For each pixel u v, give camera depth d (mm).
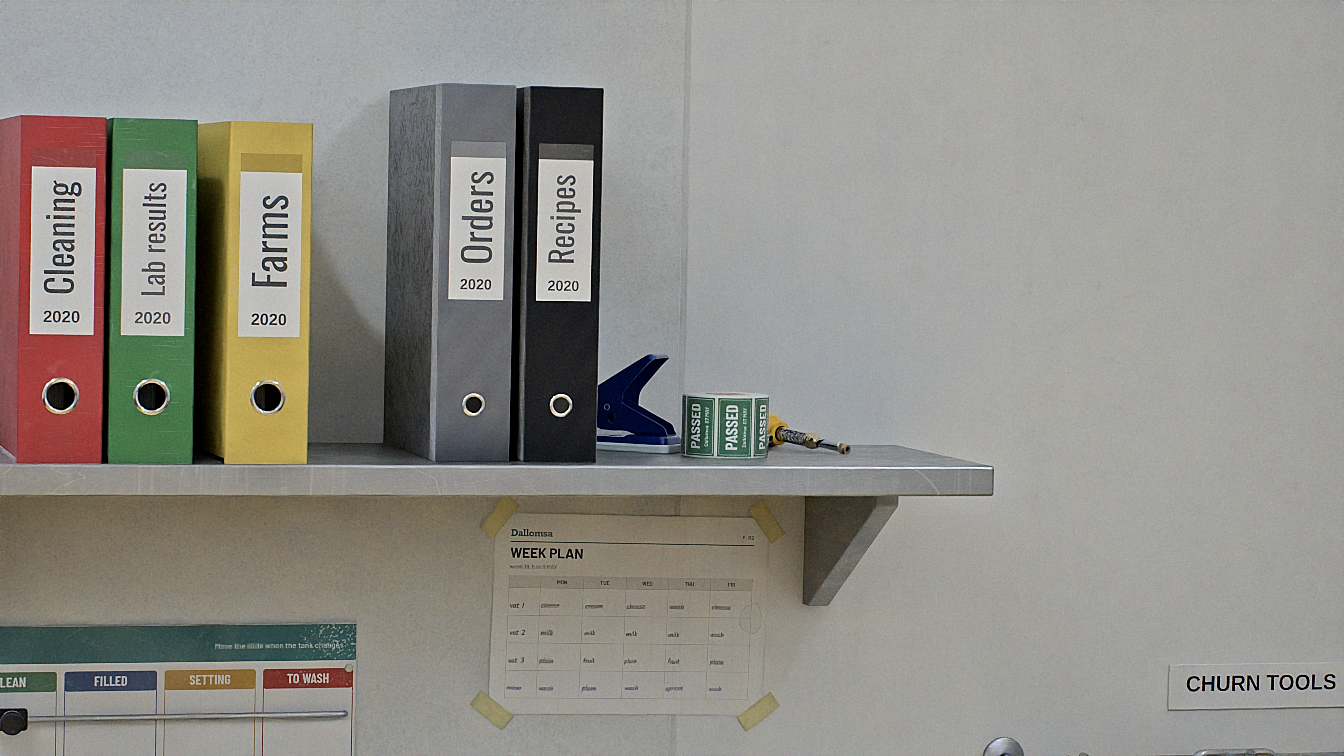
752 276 3648
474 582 3587
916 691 3719
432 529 3572
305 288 3230
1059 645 3760
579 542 3612
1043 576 3751
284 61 3508
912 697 3719
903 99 3682
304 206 3226
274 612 3534
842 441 3683
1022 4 3711
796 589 3678
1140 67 3750
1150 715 3792
